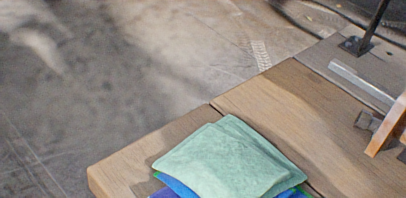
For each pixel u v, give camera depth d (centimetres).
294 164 49.2
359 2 259.3
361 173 49.5
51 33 191.7
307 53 67.6
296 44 212.8
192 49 197.2
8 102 155.3
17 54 177.1
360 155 51.7
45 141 143.7
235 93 57.6
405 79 65.7
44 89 163.1
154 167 45.0
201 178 41.6
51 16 202.3
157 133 50.0
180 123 51.8
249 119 54.0
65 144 143.9
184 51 195.1
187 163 44.0
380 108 59.3
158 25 209.0
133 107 162.2
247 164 44.7
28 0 210.3
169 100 168.1
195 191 41.1
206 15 222.7
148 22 209.8
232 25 218.5
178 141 49.4
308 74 63.2
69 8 209.8
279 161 48.4
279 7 240.5
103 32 197.9
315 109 57.3
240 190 41.6
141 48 192.3
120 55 186.0
